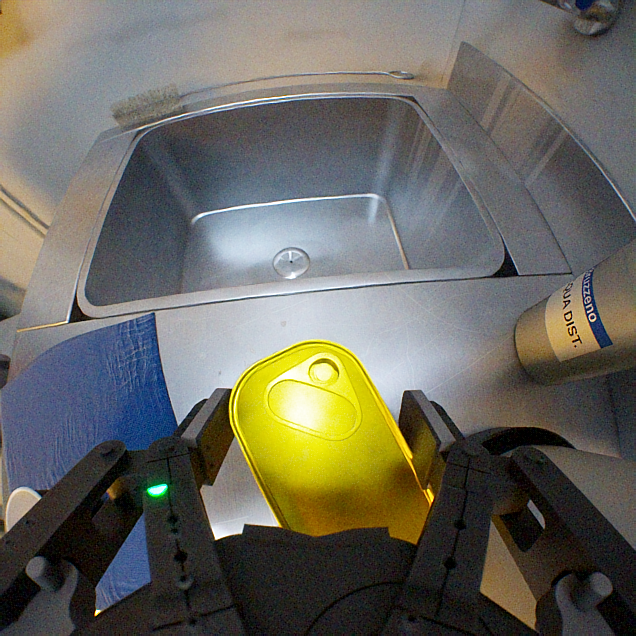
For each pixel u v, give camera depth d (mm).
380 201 513
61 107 298
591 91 124
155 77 311
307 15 254
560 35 122
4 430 174
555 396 166
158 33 243
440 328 192
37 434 174
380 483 91
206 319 204
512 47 184
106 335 202
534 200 235
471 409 170
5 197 420
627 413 139
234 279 466
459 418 169
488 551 76
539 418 162
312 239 486
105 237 259
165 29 240
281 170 447
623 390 146
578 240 187
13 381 191
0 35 145
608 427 150
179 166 403
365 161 438
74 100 297
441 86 361
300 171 454
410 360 185
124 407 181
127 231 304
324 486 91
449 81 313
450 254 307
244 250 486
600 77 109
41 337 208
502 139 255
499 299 198
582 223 177
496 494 57
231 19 248
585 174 158
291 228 497
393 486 90
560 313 134
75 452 169
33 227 510
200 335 200
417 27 263
